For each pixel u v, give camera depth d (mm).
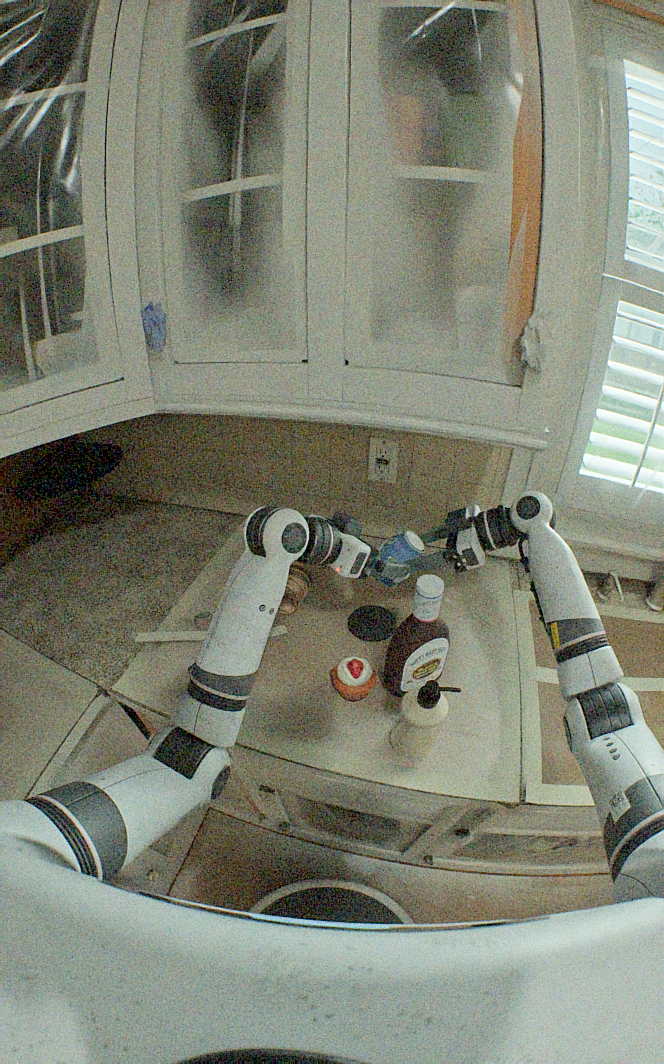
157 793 291
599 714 349
